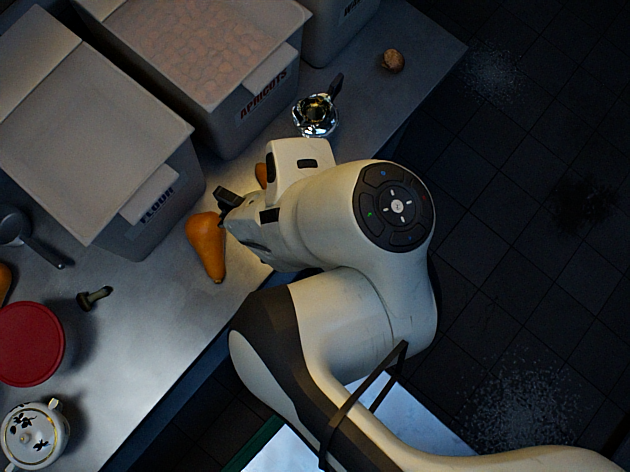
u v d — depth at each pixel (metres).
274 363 0.393
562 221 1.930
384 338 0.431
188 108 0.813
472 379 1.809
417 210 0.410
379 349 0.432
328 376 0.389
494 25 2.081
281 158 0.529
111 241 0.759
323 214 0.422
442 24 2.071
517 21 2.090
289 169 0.528
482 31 2.073
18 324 0.807
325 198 0.421
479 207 1.928
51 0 0.884
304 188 0.466
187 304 0.931
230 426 1.750
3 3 0.802
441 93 2.010
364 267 0.435
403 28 1.052
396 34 1.049
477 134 1.983
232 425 1.751
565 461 0.320
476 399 1.796
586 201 1.949
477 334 1.839
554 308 1.867
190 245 0.951
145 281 0.936
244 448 1.546
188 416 1.751
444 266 1.881
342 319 0.418
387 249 0.397
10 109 0.720
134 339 0.916
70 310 0.921
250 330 0.408
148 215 0.809
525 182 1.954
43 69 0.734
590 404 1.805
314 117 0.970
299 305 0.417
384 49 1.041
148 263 0.942
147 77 0.844
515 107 2.012
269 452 0.923
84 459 0.873
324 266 0.503
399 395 0.950
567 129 2.004
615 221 1.939
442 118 1.990
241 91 0.776
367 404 0.945
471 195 1.936
